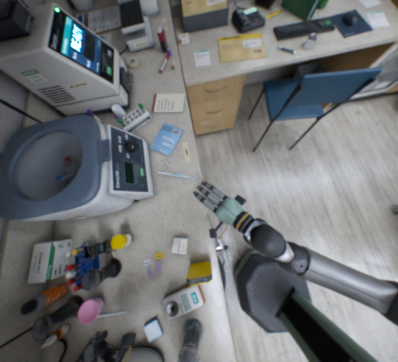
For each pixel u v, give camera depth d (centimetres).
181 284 45.5
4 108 47.5
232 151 153.6
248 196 140.4
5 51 40.5
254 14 93.8
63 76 47.0
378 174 135.5
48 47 40.5
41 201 34.2
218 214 37.7
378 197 130.6
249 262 108.4
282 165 145.3
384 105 152.4
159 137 58.6
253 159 149.4
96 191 35.1
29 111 53.0
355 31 86.7
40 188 35.4
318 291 116.8
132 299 45.6
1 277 38.6
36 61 42.0
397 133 143.8
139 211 52.5
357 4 92.4
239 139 156.4
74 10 86.7
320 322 70.7
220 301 43.5
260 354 109.9
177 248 45.4
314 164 142.9
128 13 68.0
